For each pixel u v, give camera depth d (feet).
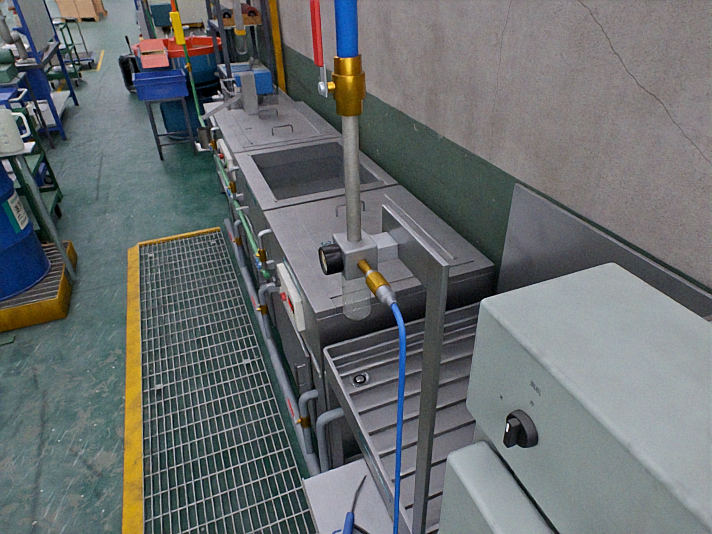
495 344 1.604
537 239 4.552
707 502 1.028
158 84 15.694
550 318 1.536
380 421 4.428
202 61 17.102
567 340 1.449
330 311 4.823
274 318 8.436
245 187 8.160
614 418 1.210
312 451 6.490
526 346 1.446
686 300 3.270
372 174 7.657
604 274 1.729
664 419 1.204
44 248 11.107
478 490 1.716
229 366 8.272
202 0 22.694
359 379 4.851
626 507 1.204
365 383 4.813
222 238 12.018
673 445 1.143
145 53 17.259
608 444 1.211
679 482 1.066
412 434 4.301
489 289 5.552
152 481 6.555
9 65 15.946
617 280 1.696
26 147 8.972
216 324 9.250
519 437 1.523
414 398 4.641
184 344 8.851
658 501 1.103
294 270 5.399
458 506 1.849
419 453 2.644
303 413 6.024
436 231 6.015
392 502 3.581
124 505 6.307
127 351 8.742
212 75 17.735
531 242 4.644
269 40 13.952
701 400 1.250
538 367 1.409
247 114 10.608
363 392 4.454
